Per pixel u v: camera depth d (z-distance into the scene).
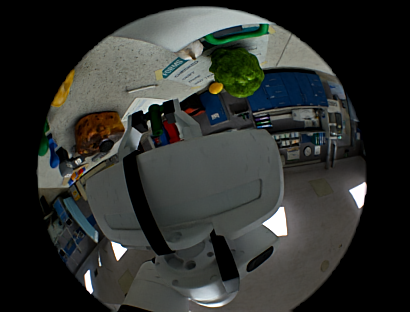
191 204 0.060
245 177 0.061
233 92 0.157
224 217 0.059
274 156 0.062
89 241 1.142
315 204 0.834
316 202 0.841
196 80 0.234
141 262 1.156
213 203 0.062
